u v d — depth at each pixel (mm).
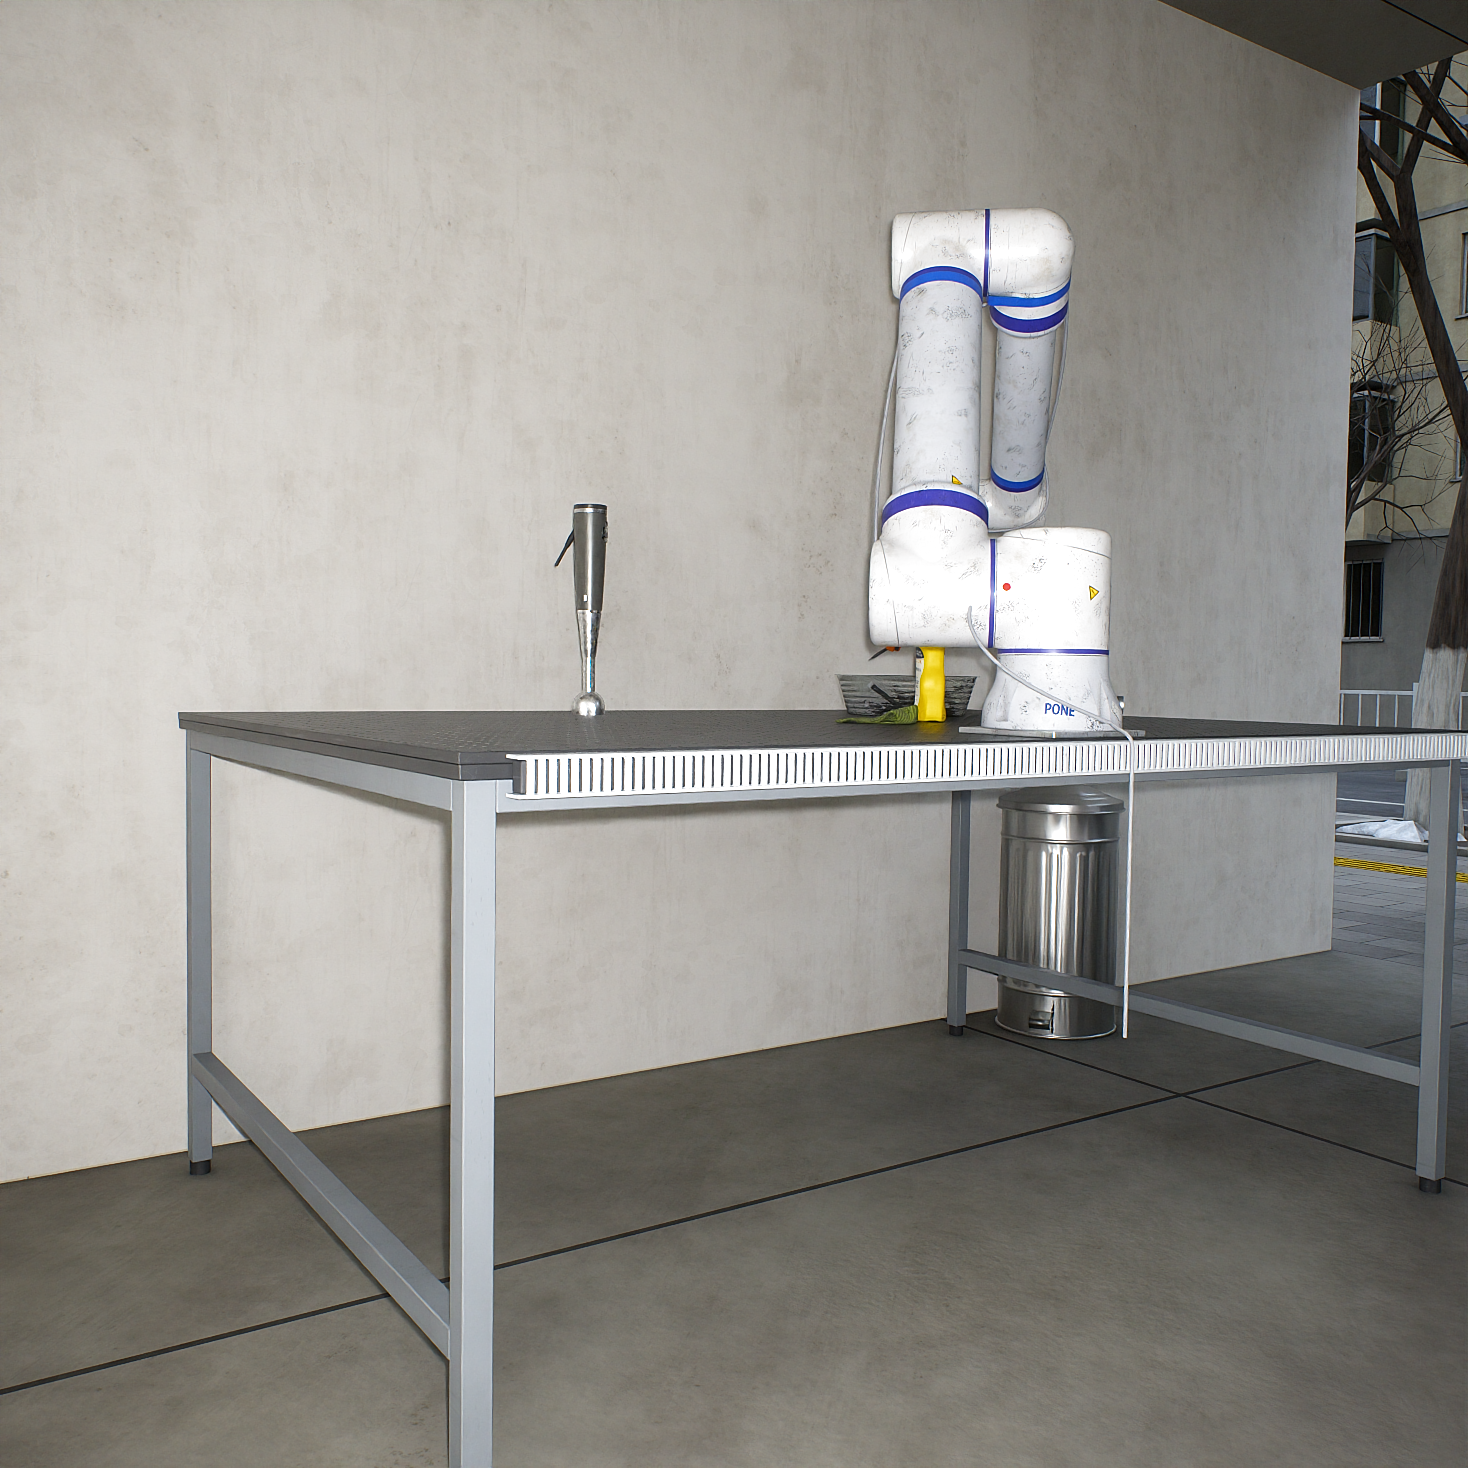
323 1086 2721
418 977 2823
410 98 2729
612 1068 3093
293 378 2625
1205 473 4178
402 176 2727
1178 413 4094
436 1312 1471
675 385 3105
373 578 2731
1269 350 4328
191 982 2433
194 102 2502
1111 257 3898
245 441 2580
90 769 2455
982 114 3595
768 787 1539
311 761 1813
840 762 1598
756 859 3293
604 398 3005
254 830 2622
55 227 2384
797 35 3251
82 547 2431
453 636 2832
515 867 2935
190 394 2521
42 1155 2439
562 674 2977
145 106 2456
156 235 2476
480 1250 1412
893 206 3440
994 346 3657
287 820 2657
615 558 3038
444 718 2300
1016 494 2566
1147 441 4021
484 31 2810
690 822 3181
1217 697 4260
